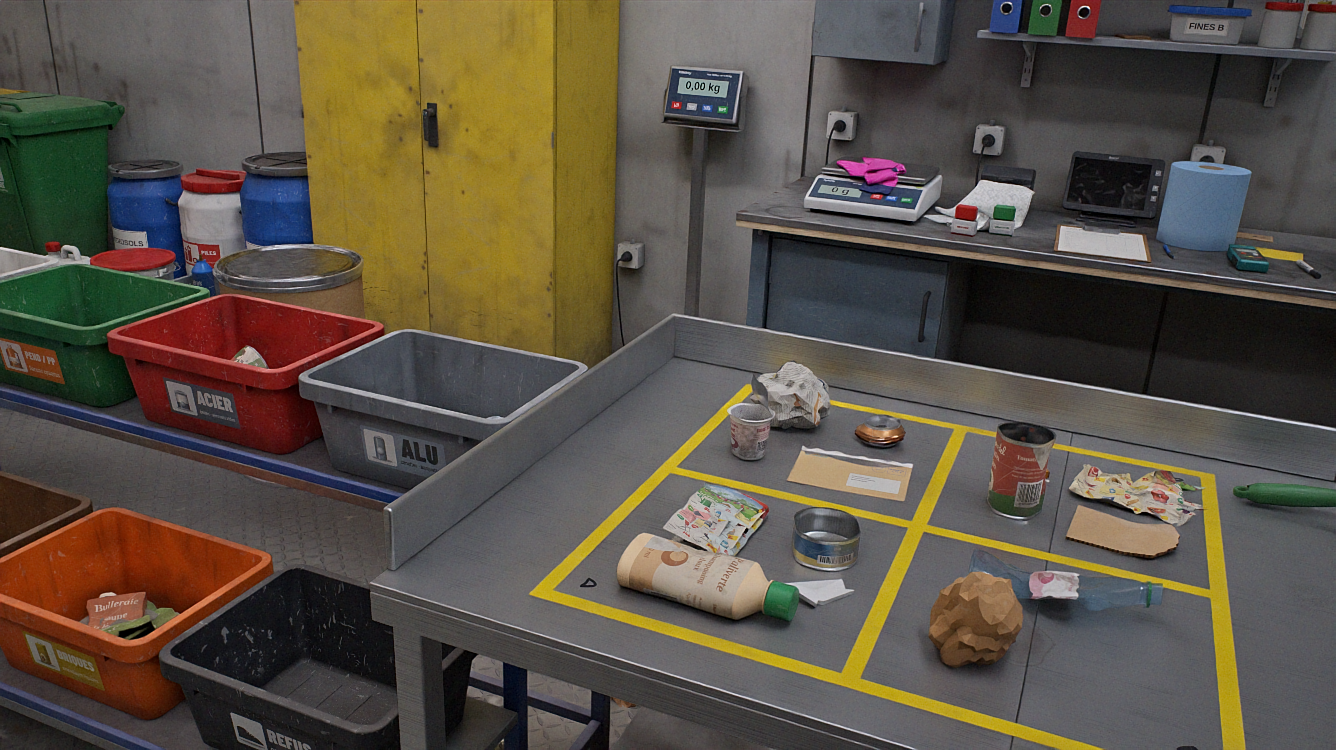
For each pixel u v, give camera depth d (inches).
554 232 135.79
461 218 140.27
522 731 68.54
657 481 56.71
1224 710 40.74
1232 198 106.30
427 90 136.04
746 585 44.69
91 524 74.64
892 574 48.94
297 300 119.37
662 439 61.77
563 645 43.10
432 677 49.01
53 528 73.78
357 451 68.21
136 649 61.46
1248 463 61.71
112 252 159.95
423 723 49.23
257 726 59.90
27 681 68.17
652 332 70.17
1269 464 61.26
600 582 47.29
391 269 147.68
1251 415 60.84
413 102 137.47
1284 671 43.26
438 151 138.35
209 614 65.83
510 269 139.77
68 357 76.38
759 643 43.53
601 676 42.82
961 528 53.32
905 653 43.31
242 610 66.06
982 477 58.86
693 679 41.15
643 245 150.39
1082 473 58.89
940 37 119.38
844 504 55.19
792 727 39.81
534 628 43.84
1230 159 118.13
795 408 63.03
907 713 39.80
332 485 67.64
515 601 45.61
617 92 144.72
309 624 70.44
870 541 51.71
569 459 58.78
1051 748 38.32
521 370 73.31
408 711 49.38
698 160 137.89
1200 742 38.97
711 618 45.05
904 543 51.65
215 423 72.85
